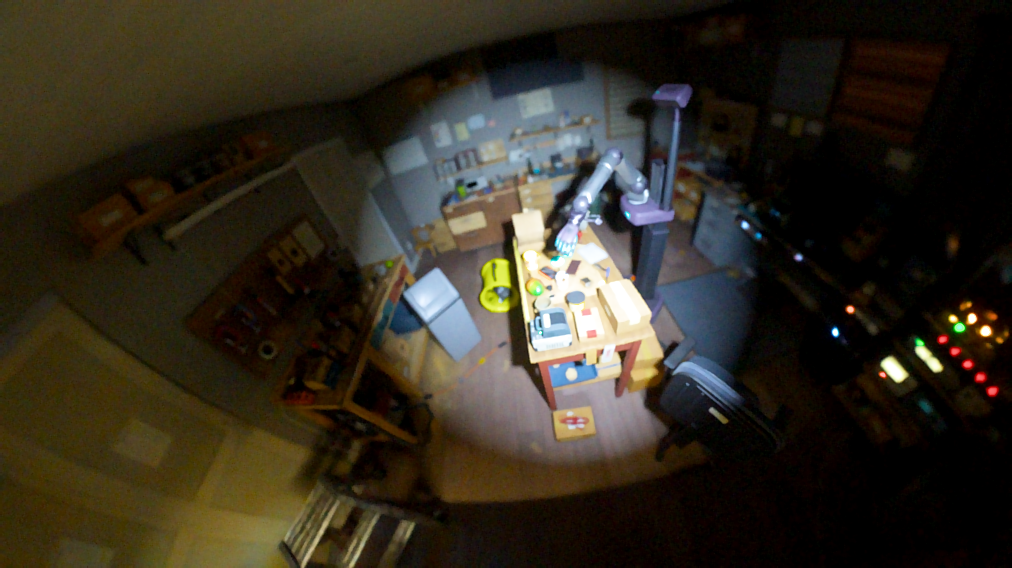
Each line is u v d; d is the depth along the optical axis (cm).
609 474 125.8
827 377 100.9
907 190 60.2
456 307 192.2
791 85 111.6
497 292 237.2
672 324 188.2
